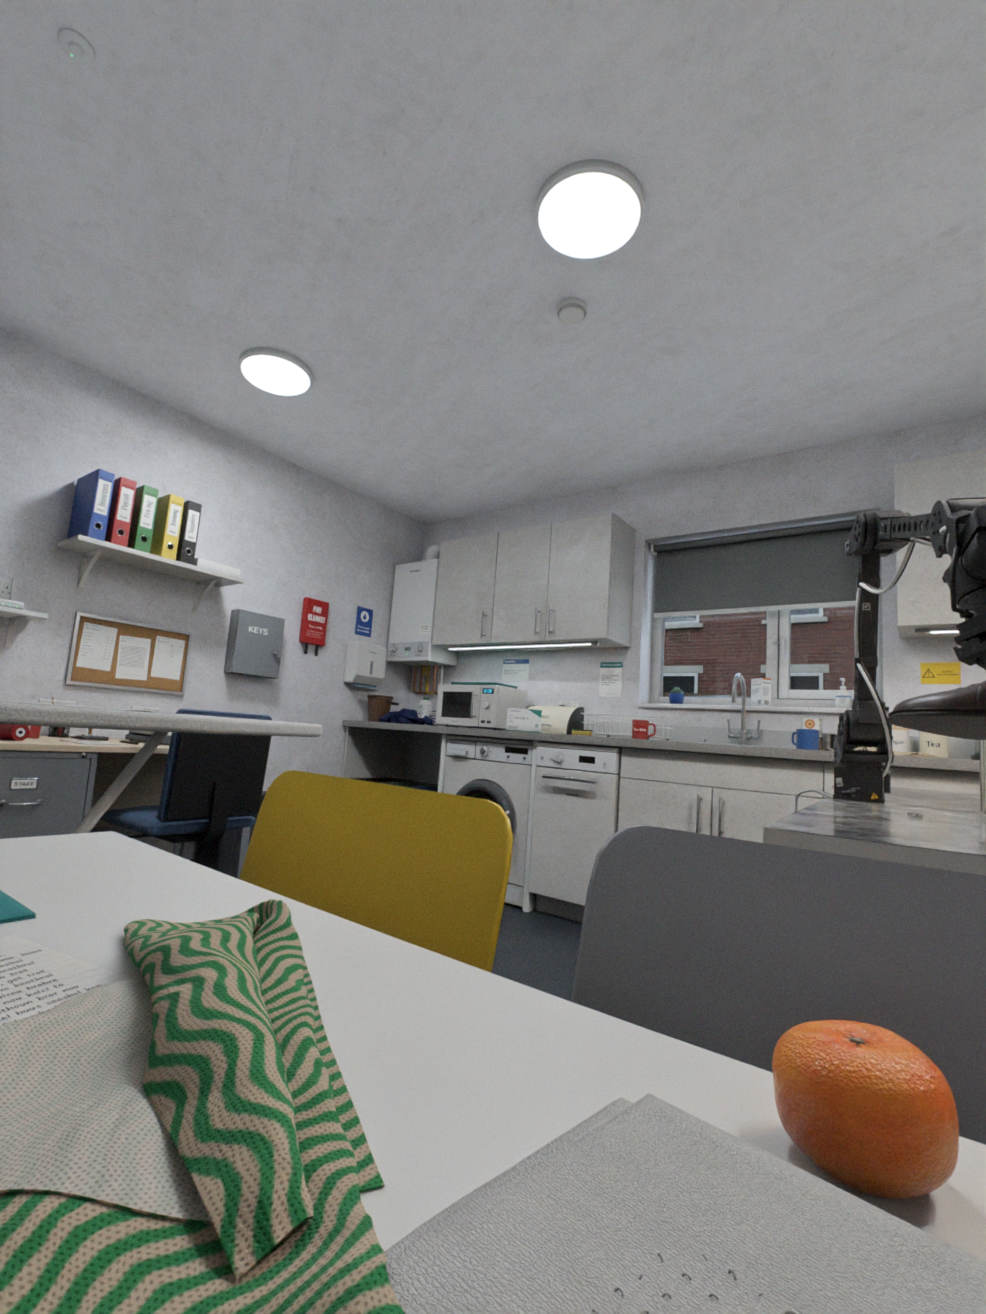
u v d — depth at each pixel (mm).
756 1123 247
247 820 2539
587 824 2885
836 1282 146
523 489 3914
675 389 2686
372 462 3668
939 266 1886
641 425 3016
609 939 464
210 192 1816
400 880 610
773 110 1459
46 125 1616
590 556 3411
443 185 1746
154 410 3075
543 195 1725
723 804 2549
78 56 1425
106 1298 148
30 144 1676
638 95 1452
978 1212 200
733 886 427
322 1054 275
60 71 1469
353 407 3040
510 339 2428
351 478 3930
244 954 325
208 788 2330
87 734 2726
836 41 1295
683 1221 164
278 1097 209
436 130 1580
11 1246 155
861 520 1110
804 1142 214
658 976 434
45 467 2683
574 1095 259
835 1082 210
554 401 2858
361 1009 326
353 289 2203
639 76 1408
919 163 1556
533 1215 162
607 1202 170
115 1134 200
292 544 3743
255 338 2529
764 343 2331
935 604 2413
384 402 2974
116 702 2912
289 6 1307
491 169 1684
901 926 363
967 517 733
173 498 2899
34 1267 151
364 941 430
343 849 669
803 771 2386
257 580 3544
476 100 1494
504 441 3288
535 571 3624
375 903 617
